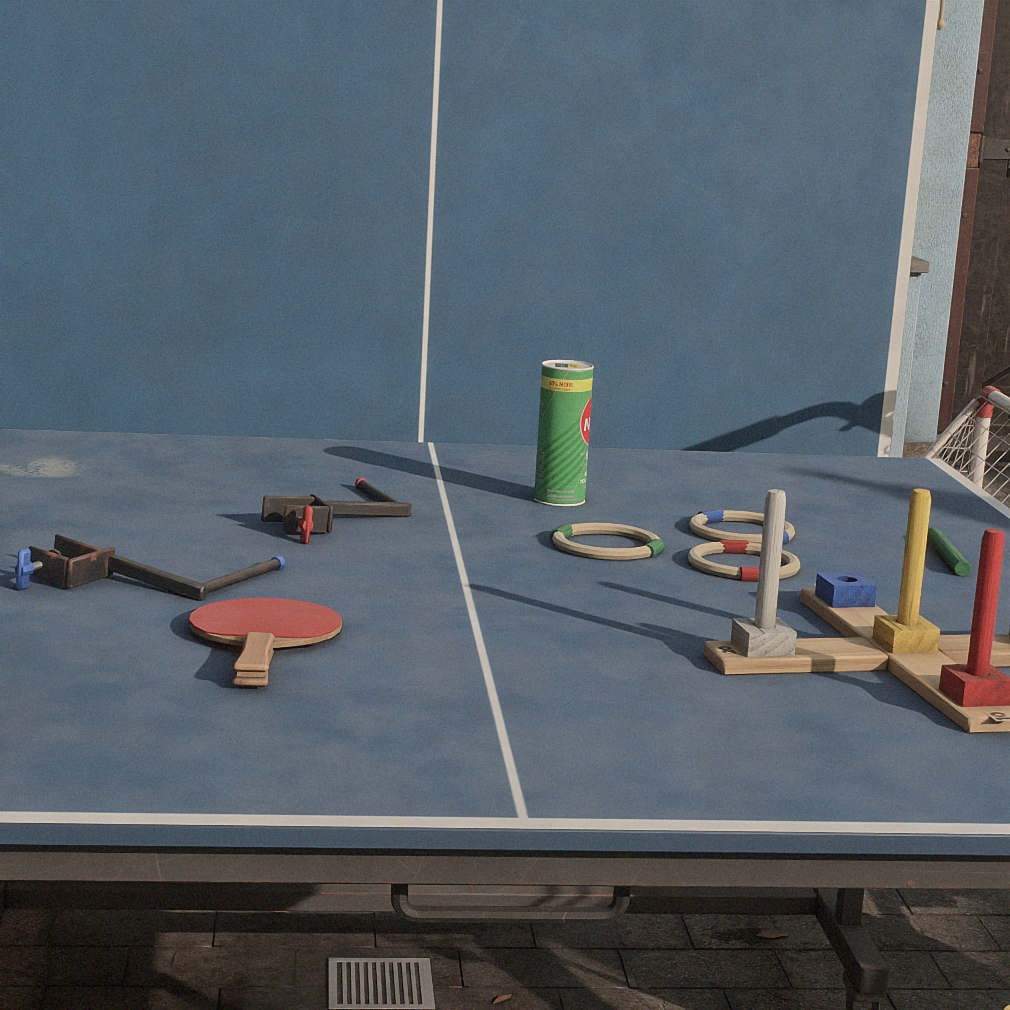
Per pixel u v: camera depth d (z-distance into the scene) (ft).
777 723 5.547
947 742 5.467
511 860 4.819
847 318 9.883
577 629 6.325
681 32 9.423
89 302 9.519
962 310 20.201
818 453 10.063
